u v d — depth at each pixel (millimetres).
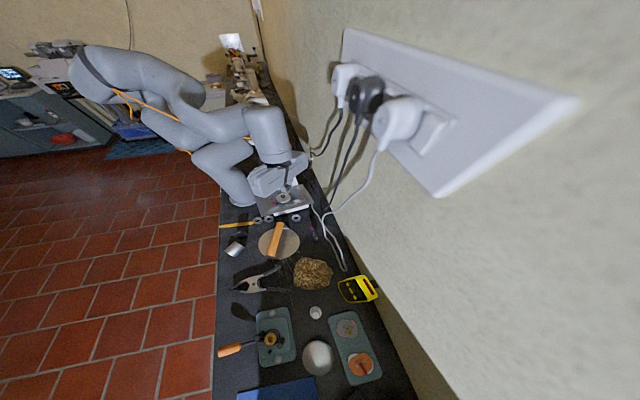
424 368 305
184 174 1965
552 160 95
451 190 155
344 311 470
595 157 82
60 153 2319
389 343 426
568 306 105
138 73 358
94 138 2204
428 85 142
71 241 1473
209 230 1493
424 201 194
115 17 1596
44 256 1396
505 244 128
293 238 609
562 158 91
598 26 72
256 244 603
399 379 387
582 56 78
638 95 68
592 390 105
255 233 630
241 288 516
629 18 66
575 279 99
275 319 446
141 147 2336
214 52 1947
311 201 607
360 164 324
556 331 114
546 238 106
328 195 665
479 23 108
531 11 88
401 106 149
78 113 2087
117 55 330
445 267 191
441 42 132
